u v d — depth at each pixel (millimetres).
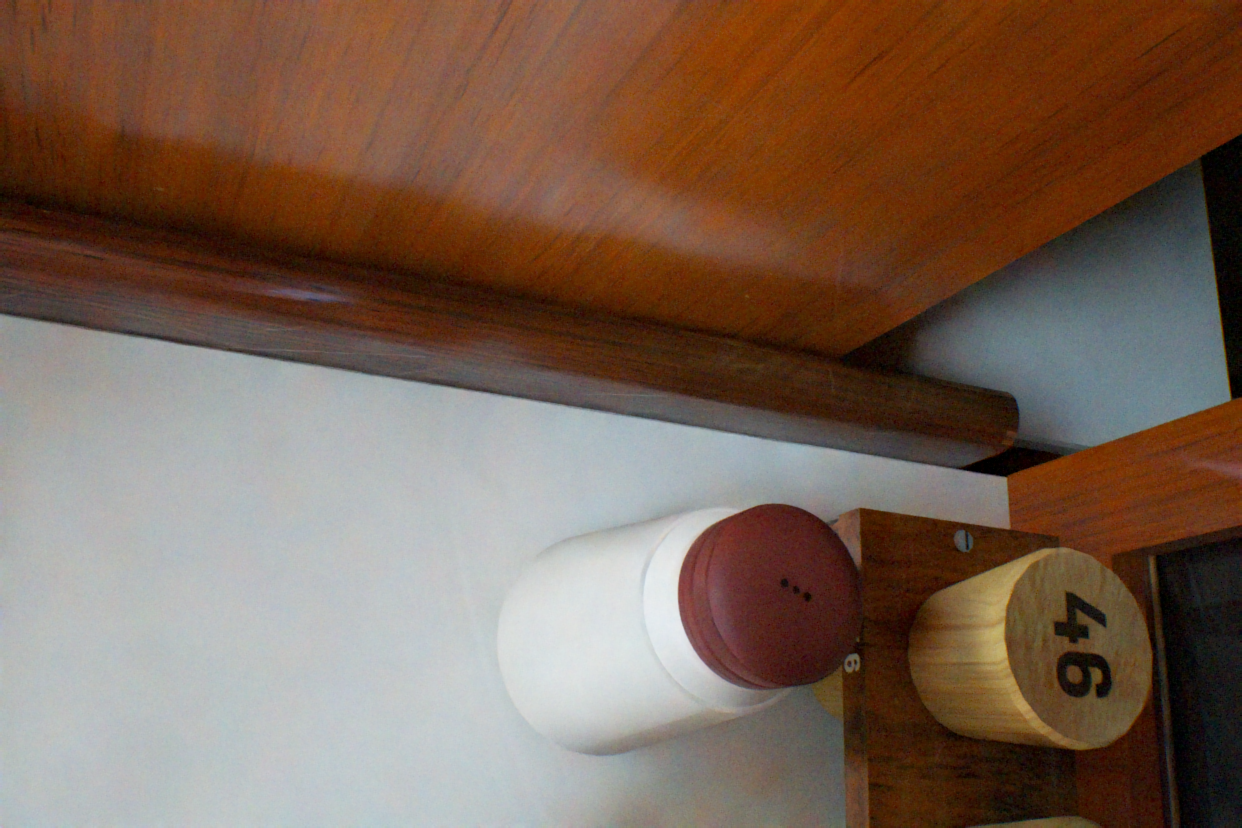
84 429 313
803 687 372
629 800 341
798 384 364
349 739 317
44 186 296
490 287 343
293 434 333
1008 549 328
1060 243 495
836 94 245
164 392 323
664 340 349
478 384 353
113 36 235
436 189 289
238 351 334
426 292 325
